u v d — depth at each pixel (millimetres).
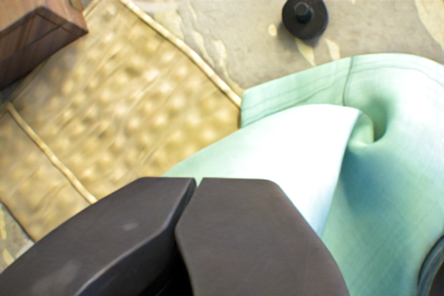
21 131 395
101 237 119
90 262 111
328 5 357
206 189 136
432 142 286
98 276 108
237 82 366
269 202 129
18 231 393
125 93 381
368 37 348
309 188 224
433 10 339
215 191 135
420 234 280
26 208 388
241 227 120
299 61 357
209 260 110
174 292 129
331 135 264
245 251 112
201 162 244
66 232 122
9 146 398
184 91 366
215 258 110
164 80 373
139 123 373
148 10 387
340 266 308
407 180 282
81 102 389
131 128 375
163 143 368
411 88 299
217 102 363
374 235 298
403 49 342
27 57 384
